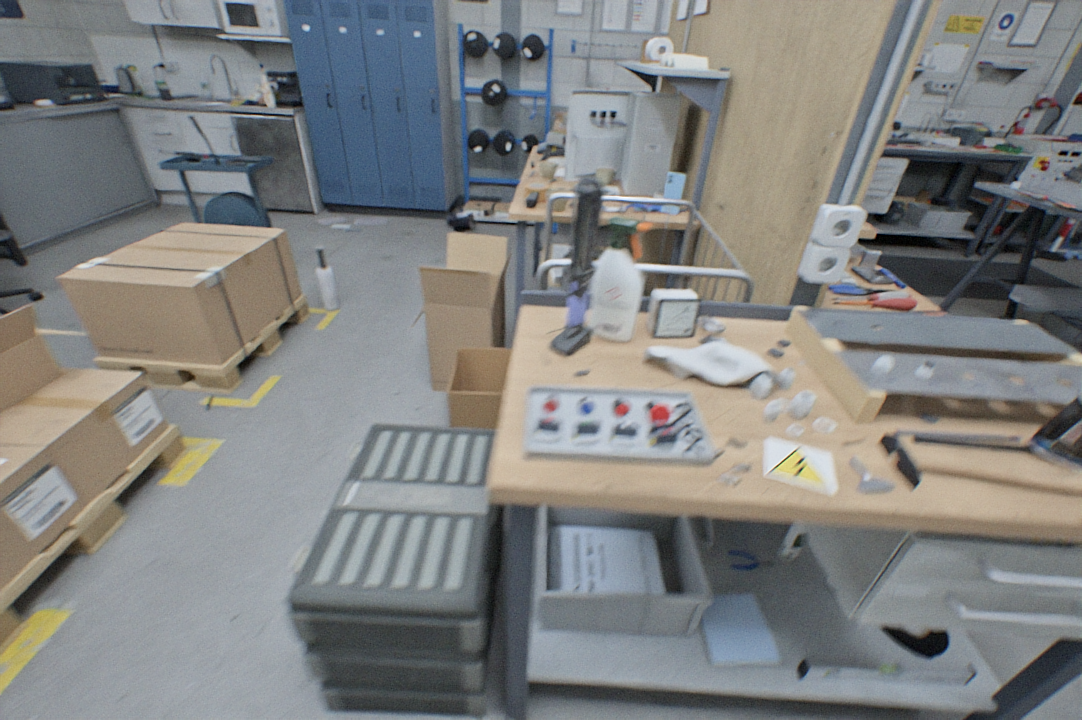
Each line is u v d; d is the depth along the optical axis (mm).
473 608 965
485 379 2052
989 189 2885
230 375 2260
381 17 3943
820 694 1108
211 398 2234
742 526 1497
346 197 4580
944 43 4164
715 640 1184
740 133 1559
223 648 1333
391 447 1336
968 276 3220
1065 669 973
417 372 2494
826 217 1043
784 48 1279
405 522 1130
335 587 988
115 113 4124
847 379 896
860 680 1134
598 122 2302
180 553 1568
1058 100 4348
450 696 1159
